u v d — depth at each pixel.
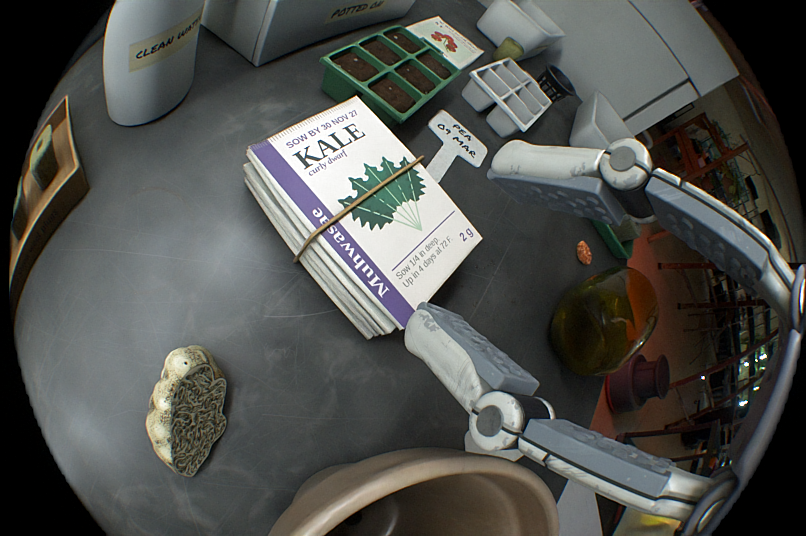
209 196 0.166
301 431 0.156
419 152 0.251
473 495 0.118
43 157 0.072
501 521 0.111
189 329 0.143
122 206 0.135
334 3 0.197
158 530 0.090
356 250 0.158
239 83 0.192
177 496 0.109
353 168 0.170
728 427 2.194
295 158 0.156
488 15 0.362
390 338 0.196
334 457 0.159
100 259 0.122
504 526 0.110
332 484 0.079
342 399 0.172
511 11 0.336
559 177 0.067
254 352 0.157
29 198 0.079
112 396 0.108
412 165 0.187
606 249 0.360
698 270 4.137
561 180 0.066
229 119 0.182
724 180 1.606
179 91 0.153
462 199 0.258
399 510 0.155
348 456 0.163
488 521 0.116
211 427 0.125
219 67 0.187
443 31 0.333
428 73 0.244
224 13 0.168
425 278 0.173
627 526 1.613
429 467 0.081
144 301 0.133
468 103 0.305
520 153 0.078
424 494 0.142
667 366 1.580
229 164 0.176
